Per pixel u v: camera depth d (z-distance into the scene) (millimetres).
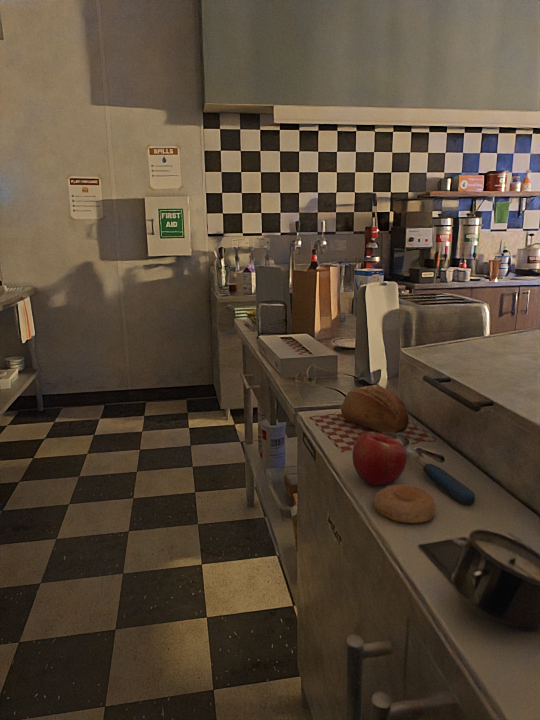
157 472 2964
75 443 3375
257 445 2500
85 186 3726
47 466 3056
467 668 524
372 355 1400
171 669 1648
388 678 743
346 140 3949
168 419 3770
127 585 2036
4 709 1519
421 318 1455
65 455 3200
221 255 3657
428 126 4027
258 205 3954
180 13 3569
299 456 1231
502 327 3893
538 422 774
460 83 3721
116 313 3973
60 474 2955
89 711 1510
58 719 1486
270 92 3525
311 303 1932
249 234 3994
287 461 2327
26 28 3441
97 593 1994
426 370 1101
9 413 3934
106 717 1490
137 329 4028
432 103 3722
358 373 1423
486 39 3679
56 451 3258
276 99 3542
